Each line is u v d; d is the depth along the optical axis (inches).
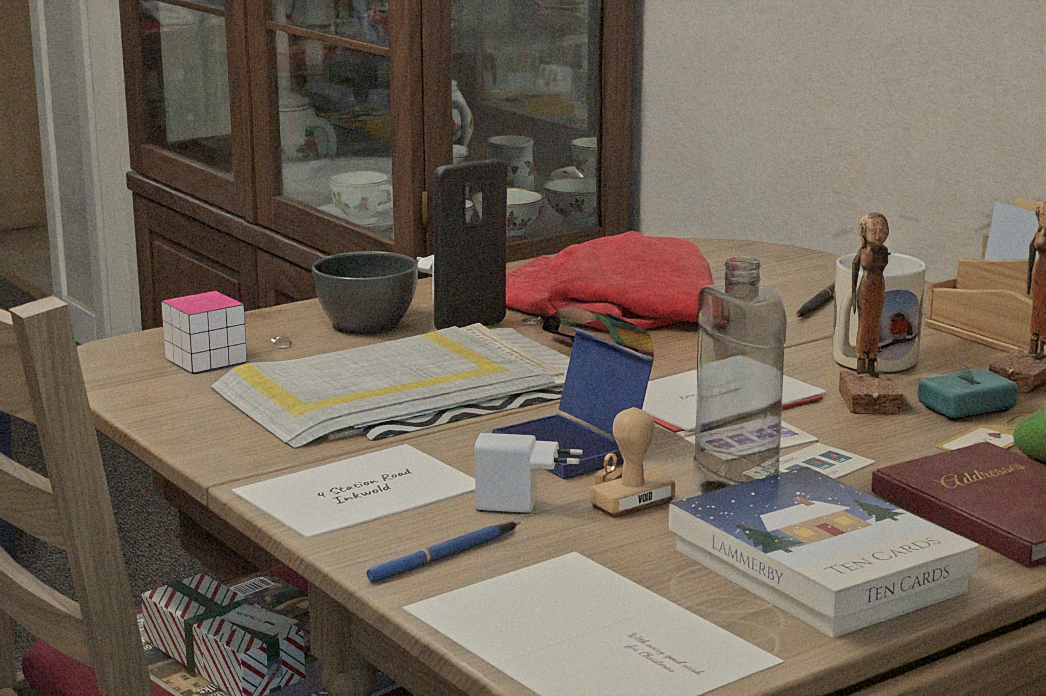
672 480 55.05
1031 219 70.10
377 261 73.59
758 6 85.80
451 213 69.81
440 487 56.10
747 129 87.97
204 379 66.30
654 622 47.39
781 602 48.15
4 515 58.73
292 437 60.04
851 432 60.77
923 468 55.71
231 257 105.24
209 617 66.92
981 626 48.20
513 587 49.42
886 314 65.73
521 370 64.98
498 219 71.15
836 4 81.62
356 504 54.85
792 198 86.24
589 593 49.05
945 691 46.63
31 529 57.55
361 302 70.12
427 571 50.52
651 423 53.96
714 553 50.04
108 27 153.82
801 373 66.59
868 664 45.89
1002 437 60.14
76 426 53.96
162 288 114.54
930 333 71.13
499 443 53.86
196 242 108.87
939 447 59.30
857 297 63.52
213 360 67.25
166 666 67.61
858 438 60.23
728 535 49.36
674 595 49.02
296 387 63.41
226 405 63.60
